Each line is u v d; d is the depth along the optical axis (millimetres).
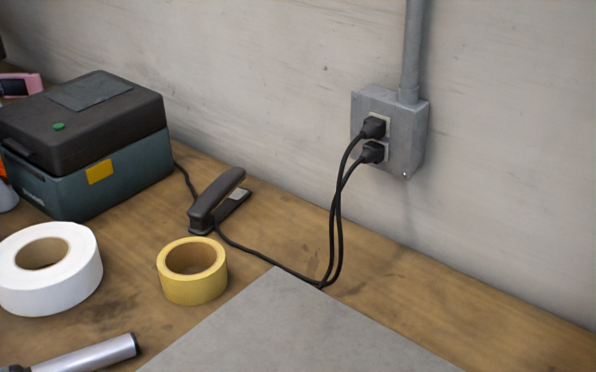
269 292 862
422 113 859
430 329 860
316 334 796
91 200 1084
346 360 760
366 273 958
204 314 900
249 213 1097
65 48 1483
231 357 771
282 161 1136
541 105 761
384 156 901
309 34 957
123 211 1116
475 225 910
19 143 1062
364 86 931
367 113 892
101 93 1133
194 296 906
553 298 876
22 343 868
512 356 817
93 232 1069
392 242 1017
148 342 860
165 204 1129
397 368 748
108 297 936
